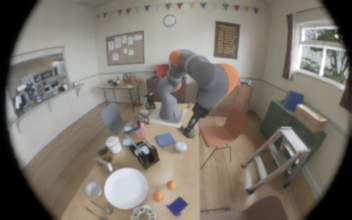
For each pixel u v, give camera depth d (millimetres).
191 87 2791
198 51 2390
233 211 488
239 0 1686
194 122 432
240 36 2094
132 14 2091
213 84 355
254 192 809
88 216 235
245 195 857
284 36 1419
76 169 978
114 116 1430
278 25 1500
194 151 776
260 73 2393
